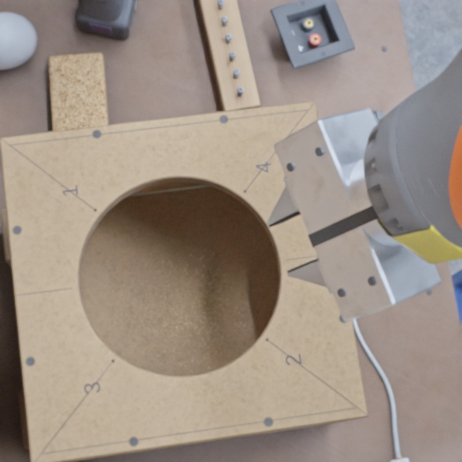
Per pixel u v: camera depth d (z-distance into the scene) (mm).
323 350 900
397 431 1107
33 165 921
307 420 886
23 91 1165
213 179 928
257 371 893
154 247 1119
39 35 1181
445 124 529
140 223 1124
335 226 631
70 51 1179
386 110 1188
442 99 535
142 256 1116
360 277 629
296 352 899
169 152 931
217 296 1111
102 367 885
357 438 1103
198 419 881
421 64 2131
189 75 1182
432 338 1132
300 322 905
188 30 1194
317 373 896
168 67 1183
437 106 538
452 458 1105
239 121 942
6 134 1153
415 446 1105
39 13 1187
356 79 1194
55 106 1133
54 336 888
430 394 1118
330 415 888
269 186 930
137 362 1090
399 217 572
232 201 1136
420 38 2143
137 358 1091
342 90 1190
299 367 896
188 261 1118
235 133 939
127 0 1155
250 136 940
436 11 2159
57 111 1132
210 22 1170
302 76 1190
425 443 1106
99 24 1152
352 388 895
